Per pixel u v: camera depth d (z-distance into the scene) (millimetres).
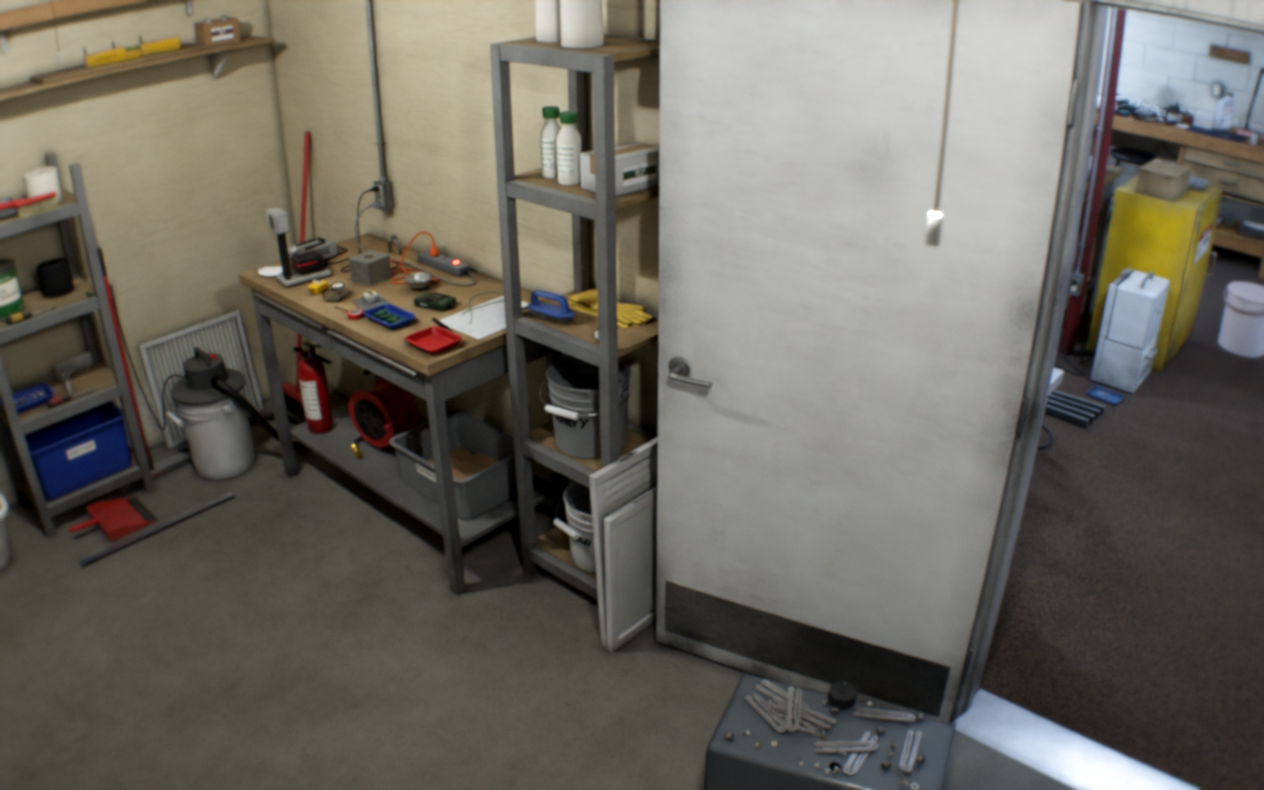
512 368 3050
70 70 3307
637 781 2598
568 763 2656
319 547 3551
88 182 3618
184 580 3351
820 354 2406
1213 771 2492
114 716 2732
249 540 3580
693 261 2469
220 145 4018
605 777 2611
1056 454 4103
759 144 2256
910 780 2263
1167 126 6187
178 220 3979
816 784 2295
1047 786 2515
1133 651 2982
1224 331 5061
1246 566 3341
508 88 2667
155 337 4059
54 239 3579
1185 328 4922
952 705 2660
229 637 3091
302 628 3146
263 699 2844
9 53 3197
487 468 3338
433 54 3319
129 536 3579
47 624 3090
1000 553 2509
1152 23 6560
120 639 3050
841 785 2268
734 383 2560
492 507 3445
